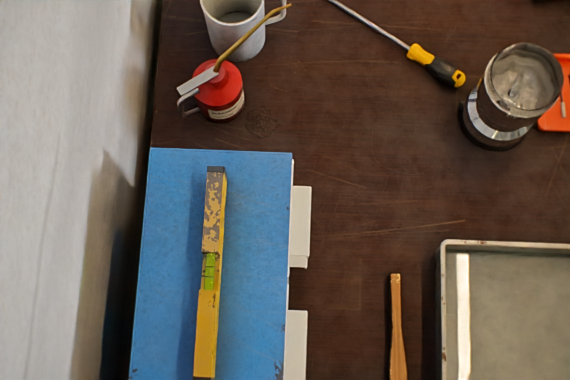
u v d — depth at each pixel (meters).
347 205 1.092
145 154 1.183
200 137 1.120
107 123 0.938
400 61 1.151
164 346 0.855
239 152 0.915
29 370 0.688
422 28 1.165
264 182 0.905
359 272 1.067
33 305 0.692
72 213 0.803
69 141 0.783
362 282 1.063
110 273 0.983
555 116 1.123
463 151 1.113
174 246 0.885
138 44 1.101
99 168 0.908
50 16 0.708
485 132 1.067
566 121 1.121
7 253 0.624
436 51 1.155
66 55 0.762
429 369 1.032
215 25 1.044
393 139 1.118
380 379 1.029
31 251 0.681
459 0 1.177
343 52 1.155
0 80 0.595
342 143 1.117
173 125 1.125
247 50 1.116
